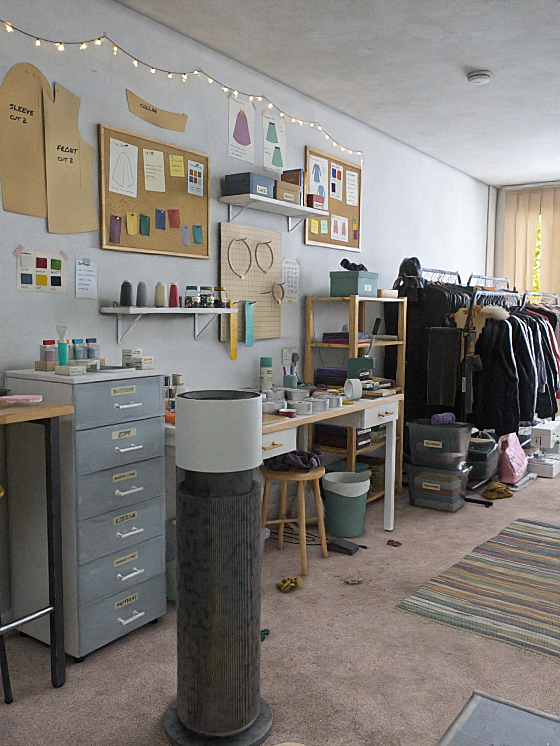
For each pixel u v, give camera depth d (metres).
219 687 1.805
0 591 2.417
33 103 2.403
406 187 5.010
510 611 2.666
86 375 2.212
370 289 3.938
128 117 2.769
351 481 3.691
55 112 2.475
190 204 3.085
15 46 2.333
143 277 2.893
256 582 1.847
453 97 3.846
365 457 4.460
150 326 2.944
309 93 3.794
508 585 2.918
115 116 2.713
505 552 3.317
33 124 2.408
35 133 2.417
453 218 5.832
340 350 4.344
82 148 2.583
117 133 2.709
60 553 2.086
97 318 2.702
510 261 6.586
